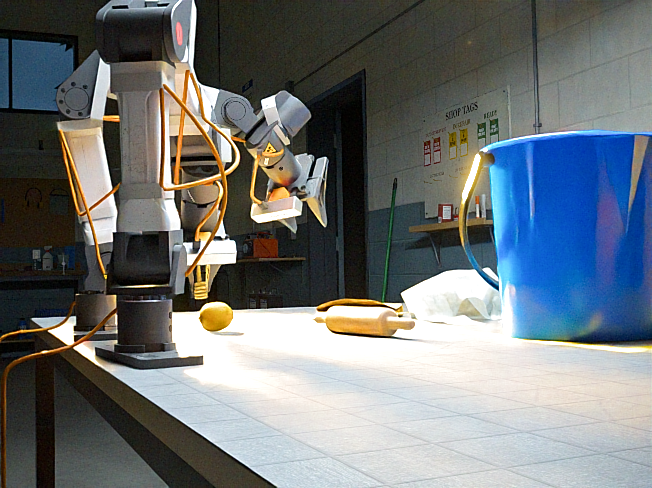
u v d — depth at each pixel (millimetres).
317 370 777
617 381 663
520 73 3568
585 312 1011
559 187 1018
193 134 1114
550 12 3370
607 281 1007
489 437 455
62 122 1235
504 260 1095
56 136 8611
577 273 1012
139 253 907
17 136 8460
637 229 1013
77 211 1244
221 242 1185
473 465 391
